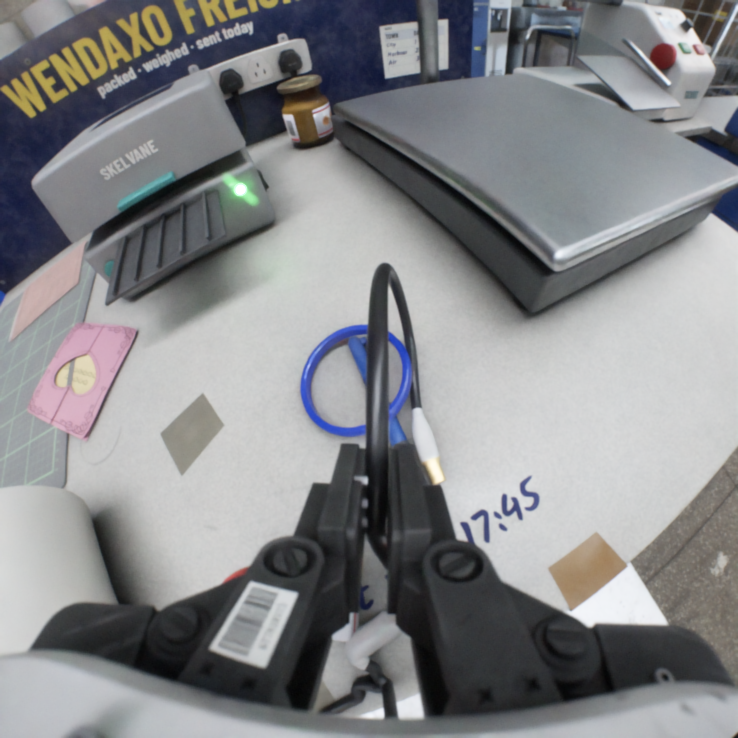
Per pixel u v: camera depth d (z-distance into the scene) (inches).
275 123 18.68
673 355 7.14
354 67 17.22
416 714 6.88
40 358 11.36
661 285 8.44
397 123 9.98
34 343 12.14
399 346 7.64
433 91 12.12
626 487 5.80
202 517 7.00
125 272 8.44
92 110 12.38
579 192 6.65
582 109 10.05
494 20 85.83
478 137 8.70
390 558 2.28
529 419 7.14
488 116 9.75
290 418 8.11
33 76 9.43
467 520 6.25
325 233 11.77
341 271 10.53
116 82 11.96
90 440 8.64
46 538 4.54
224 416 8.41
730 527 24.10
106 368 9.95
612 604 7.52
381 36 15.82
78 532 5.45
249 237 12.54
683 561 24.09
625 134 8.55
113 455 8.23
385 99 11.98
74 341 11.14
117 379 9.80
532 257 7.18
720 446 5.59
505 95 11.24
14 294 16.39
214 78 13.75
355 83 18.26
